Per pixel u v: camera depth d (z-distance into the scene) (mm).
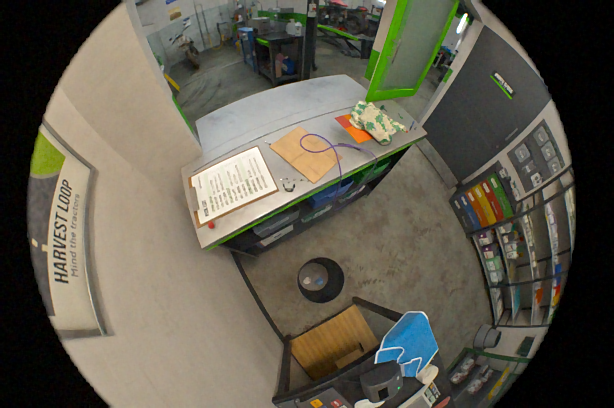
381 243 1498
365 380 376
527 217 578
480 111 829
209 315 521
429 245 1497
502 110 561
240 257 1415
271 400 384
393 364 405
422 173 1801
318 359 995
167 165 545
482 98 718
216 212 543
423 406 254
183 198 775
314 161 621
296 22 1356
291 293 1333
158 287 346
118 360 77
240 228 540
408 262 1438
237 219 542
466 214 1436
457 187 1753
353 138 676
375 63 653
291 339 1068
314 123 696
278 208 570
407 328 492
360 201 1631
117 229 269
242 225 537
